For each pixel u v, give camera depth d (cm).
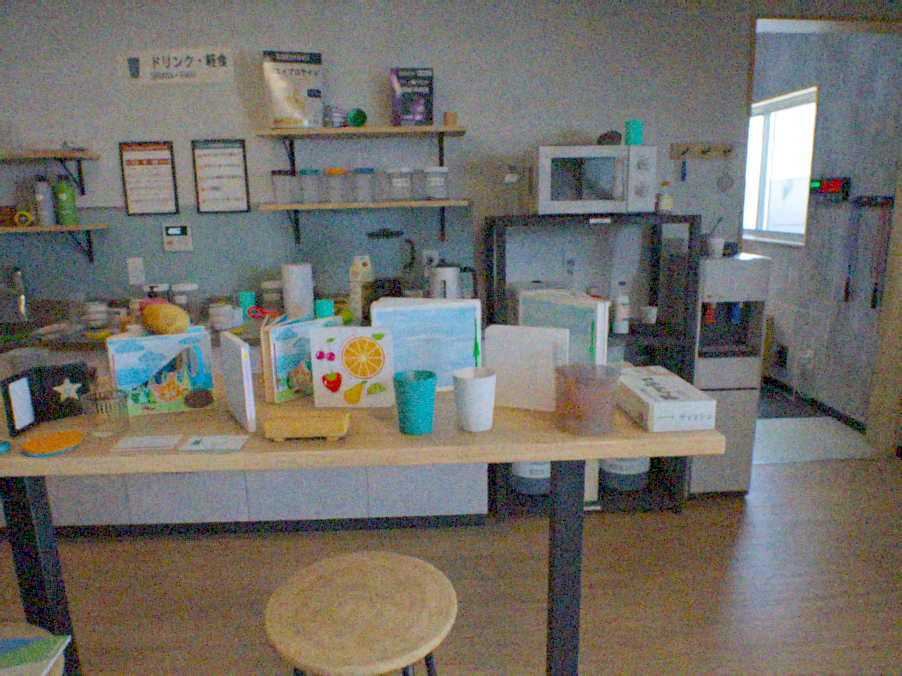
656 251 288.1
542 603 213.1
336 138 277.6
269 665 185.9
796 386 422.0
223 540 257.2
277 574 232.8
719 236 295.3
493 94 277.7
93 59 267.9
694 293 250.7
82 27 264.9
